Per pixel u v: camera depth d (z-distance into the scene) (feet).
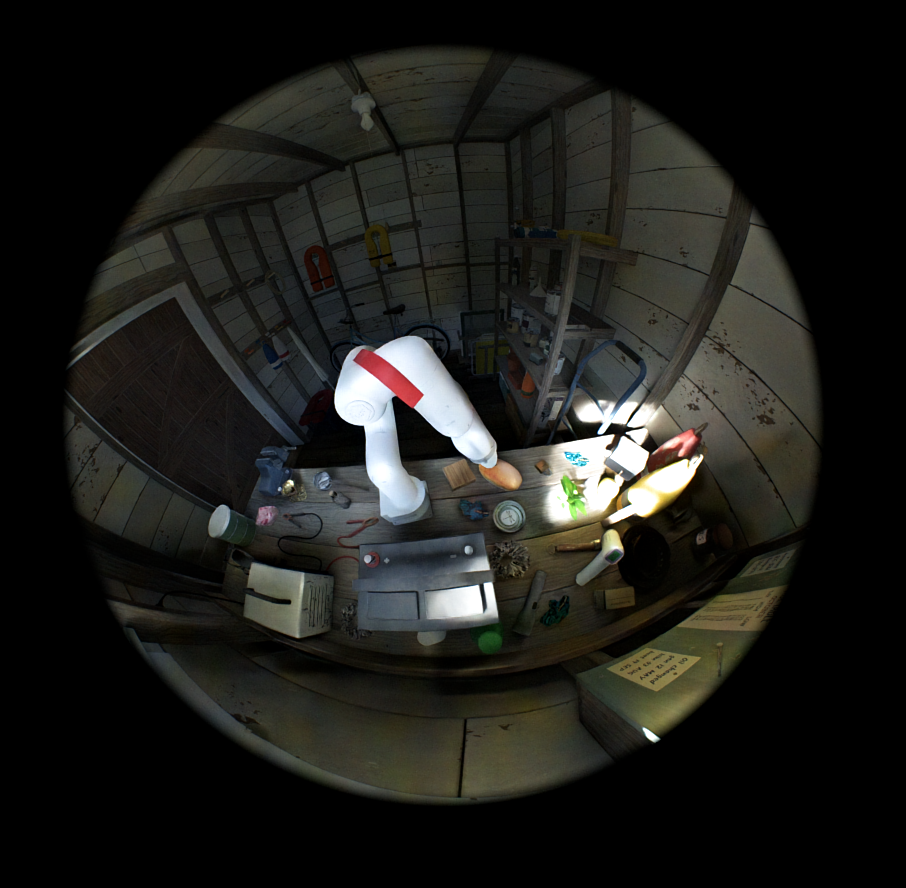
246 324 4.175
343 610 1.256
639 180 0.935
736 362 0.827
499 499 1.903
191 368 2.879
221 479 3.635
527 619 1.061
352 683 0.835
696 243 0.784
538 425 4.430
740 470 0.841
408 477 1.577
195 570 1.890
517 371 5.746
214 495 3.317
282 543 1.752
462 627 0.791
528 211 3.837
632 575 1.077
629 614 0.912
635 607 0.931
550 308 2.771
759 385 0.602
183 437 2.641
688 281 1.116
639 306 2.046
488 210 5.041
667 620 0.686
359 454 6.172
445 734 0.389
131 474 1.166
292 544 1.748
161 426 2.101
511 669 0.758
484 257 6.451
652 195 0.926
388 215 5.069
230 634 0.767
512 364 5.880
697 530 1.102
